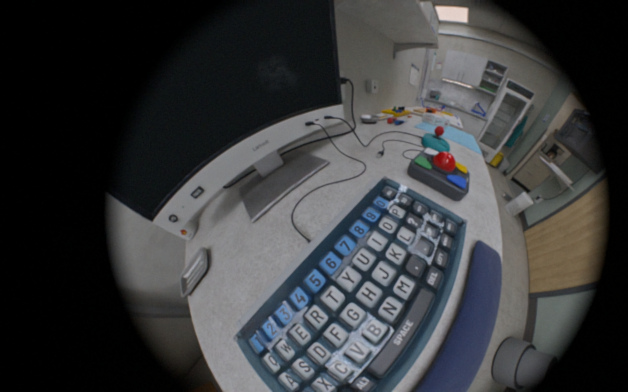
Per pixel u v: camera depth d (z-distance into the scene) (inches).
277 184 8.48
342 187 8.39
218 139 3.93
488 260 4.06
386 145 12.56
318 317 3.36
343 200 7.66
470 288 3.62
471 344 2.02
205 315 2.71
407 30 6.93
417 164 8.15
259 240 6.02
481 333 2.15
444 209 7.01
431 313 3.29
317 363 2.32
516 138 41.56
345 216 6.16
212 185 4.74
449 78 46.60
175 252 5.17
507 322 13.45
